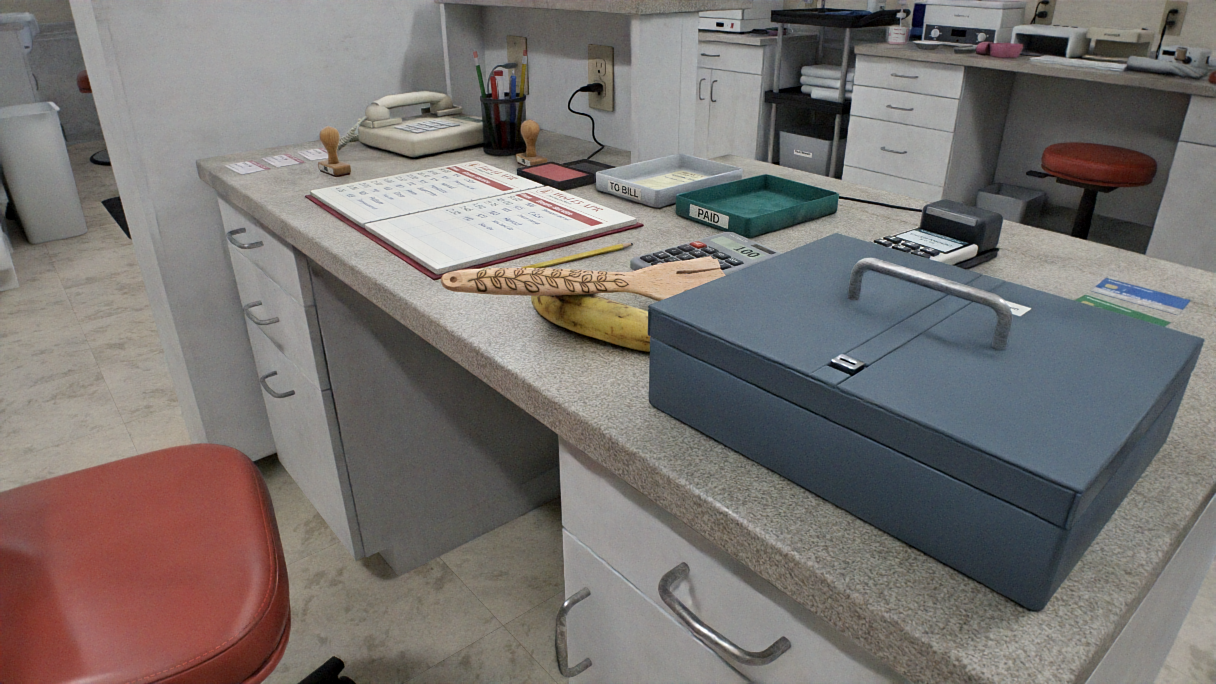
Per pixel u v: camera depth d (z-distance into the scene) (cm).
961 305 55.6
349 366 126.1
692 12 121.3
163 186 140.4
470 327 72.7
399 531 144.8
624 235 96.4
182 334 151.6
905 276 52.7
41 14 486.9
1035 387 44.9
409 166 129.8
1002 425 41.2
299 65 148.7
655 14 116.6
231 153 146.2
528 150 127.3
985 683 36.7
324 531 160.3
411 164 131.1
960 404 43.2
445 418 142.7
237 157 138.3
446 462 146.5
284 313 127.8
